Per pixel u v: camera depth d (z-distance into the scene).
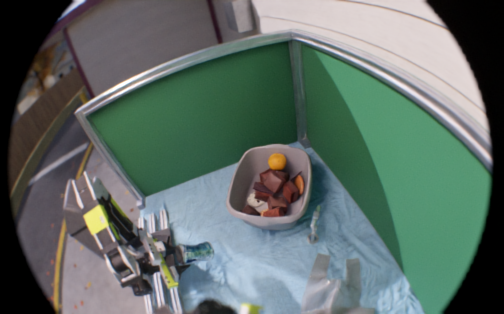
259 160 0.998
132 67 3.233
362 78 0.531
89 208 0.474
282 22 1.113
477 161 0.234
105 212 0.503
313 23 0.818
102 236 0.474
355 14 0.550
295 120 1.074
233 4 1.388
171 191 1.080
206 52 0.691
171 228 0.920
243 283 0.700
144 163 0.952
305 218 0.842
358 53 0.458
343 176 0.880
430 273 0.419
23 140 4.200
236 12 1.445
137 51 3.069
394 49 0.472
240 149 1.087
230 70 0.806
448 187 0.336
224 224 0.893
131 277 0.479
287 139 1.141
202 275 0.744
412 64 0.439
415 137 0.415
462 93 0.295
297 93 0.928
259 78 0.867
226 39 3.025
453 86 0.317
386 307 0.507
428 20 0.293
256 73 0.847
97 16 2.282
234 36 2.441
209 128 0.953
